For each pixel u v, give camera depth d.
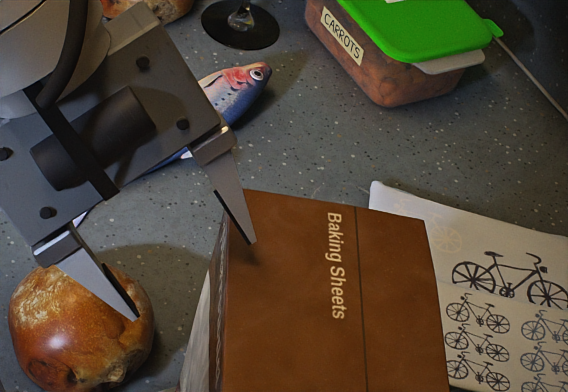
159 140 0.580
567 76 1.139
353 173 1.026
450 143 1.084
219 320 0.651
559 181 1.082
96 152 0.558
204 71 1.077
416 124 1.092
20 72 0.519
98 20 0.539
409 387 0.618
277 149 1.026
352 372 0.616
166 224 0.937
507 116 1.131
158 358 0.846
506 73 1.180
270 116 1.054
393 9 1.080
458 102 1.129
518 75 1.182
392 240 0.690
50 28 0.516
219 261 0.698
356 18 1.060
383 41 1.041
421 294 0.665
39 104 0.525
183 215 0.948
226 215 0.681
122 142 0.561
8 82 0.522
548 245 1.003
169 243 0.924
